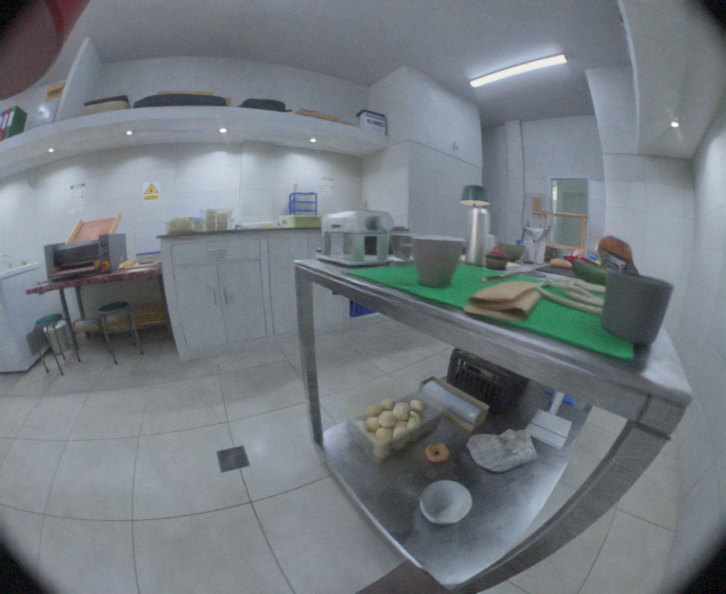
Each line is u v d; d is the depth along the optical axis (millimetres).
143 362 1417
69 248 989
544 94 2021
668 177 939
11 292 617
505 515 445
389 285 384
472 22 1194
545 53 1280
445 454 718
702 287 648
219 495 622
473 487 579
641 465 79
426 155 2489
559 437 691
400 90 2231
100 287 1632
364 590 238
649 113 601
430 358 1816
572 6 545
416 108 2266
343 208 3057
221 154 2109
